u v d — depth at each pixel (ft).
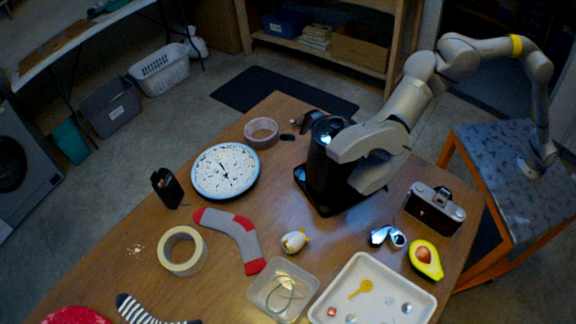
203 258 1.895
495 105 6.472
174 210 2.247
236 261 1.930
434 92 1.475
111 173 5.953
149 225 2.162
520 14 9.037
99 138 6.859
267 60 8.448
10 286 3.899
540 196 1.959
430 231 1.925
